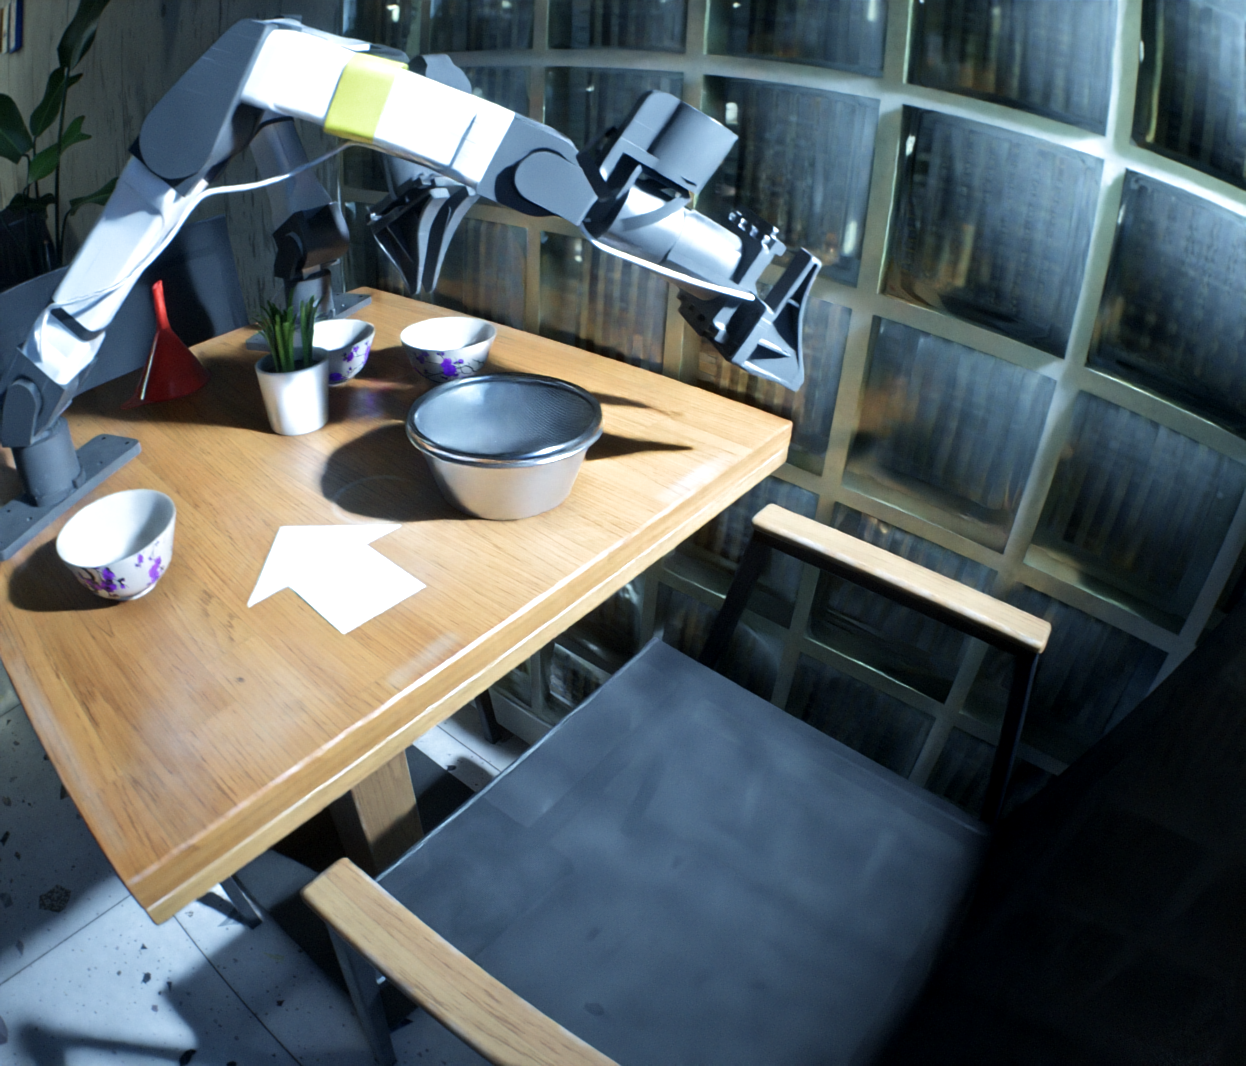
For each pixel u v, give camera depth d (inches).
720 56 25.02
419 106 17.65
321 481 24.87
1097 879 17.77
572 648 46.18
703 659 36.71
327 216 34.29
